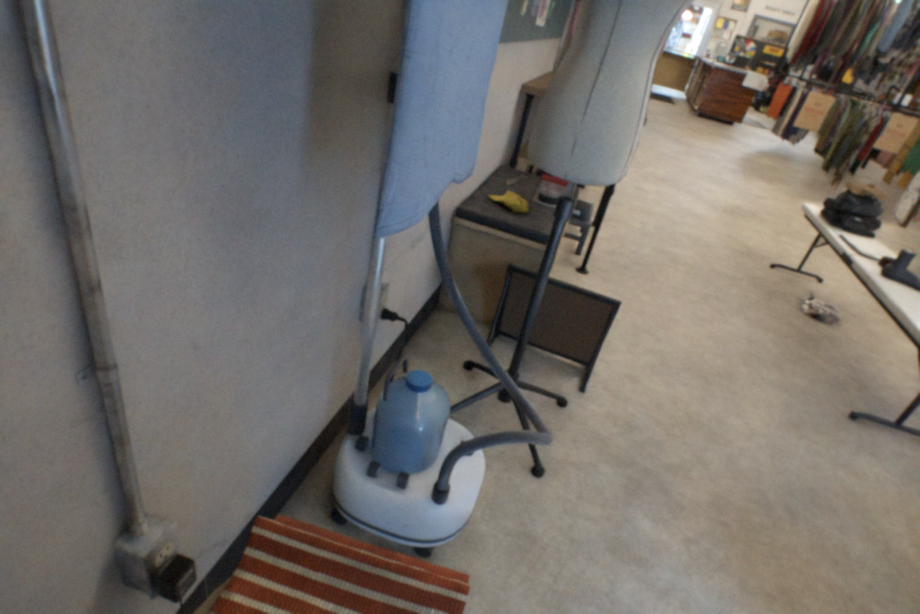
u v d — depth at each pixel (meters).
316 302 1.069
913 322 1.991
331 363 1.258
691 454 1.738
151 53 0.520
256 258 0.812
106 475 0.651
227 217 0.713
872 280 2.338
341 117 0.923
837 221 2.984
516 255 1.964
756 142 8.581
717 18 15.647
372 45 0.946
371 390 1.658
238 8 0.611
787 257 3.762
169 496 0.794
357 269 1.224
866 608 1.375
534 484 1.483
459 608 0.596
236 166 0.697
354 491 1.144
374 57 0.968
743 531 1.506
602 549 1.351
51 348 0.520
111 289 0.566
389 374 1.106
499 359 1.951
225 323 0.789
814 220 3.119
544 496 1.455
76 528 0.631
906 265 2.319
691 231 3.785
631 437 1.744
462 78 0.767
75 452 0.591
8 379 0.487
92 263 0.506
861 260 2.529
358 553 0.608
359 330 1.374
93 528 0.659
